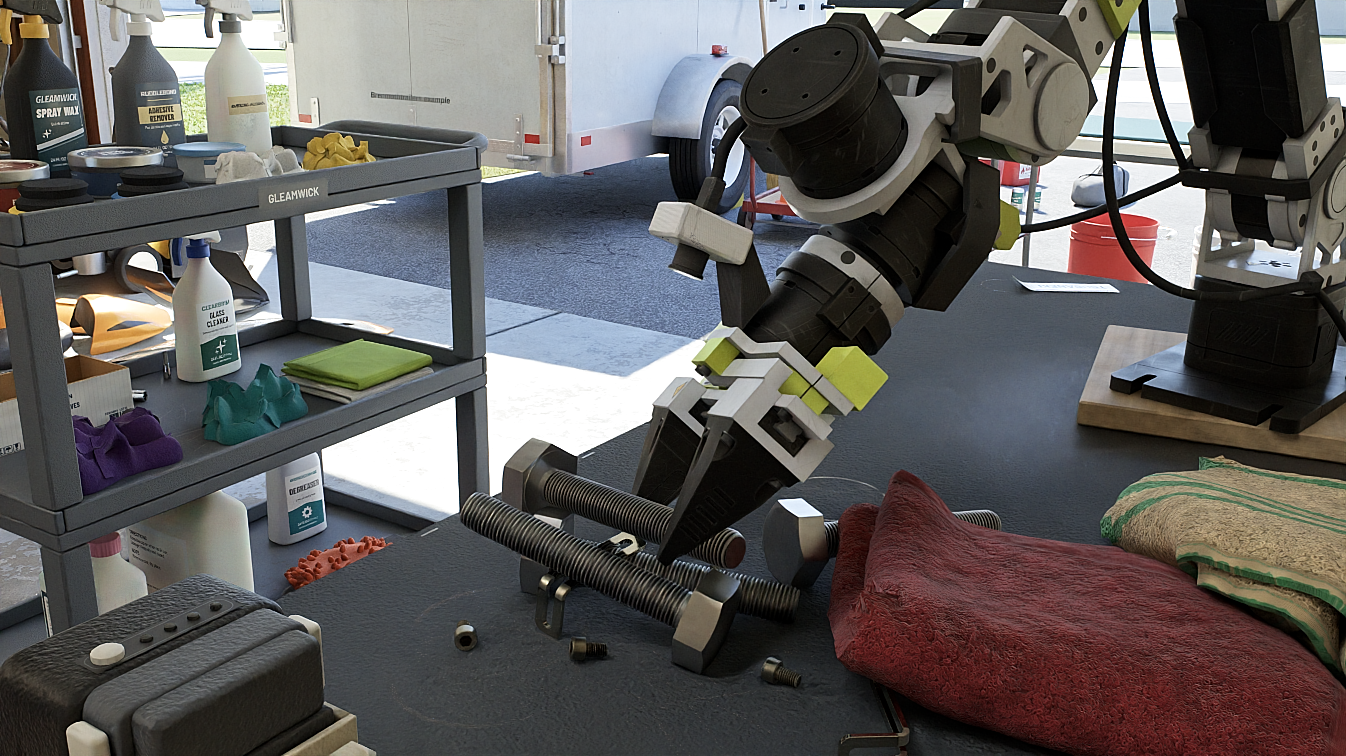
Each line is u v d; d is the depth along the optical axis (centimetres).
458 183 192.4
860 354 51.4
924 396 89.7
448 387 199.4
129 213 144.0
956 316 111.9
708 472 49.6
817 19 761.6
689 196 615.1
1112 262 426.9
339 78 569.2
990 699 47.1
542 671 52.8
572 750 47.4
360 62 561.2
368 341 218.8
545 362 381.6
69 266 476.2
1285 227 80.8
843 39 52.0
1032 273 129.8
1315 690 46.9
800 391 50.8
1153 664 48.2
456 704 50.3
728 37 653.5
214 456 161.0
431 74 544.8
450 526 66.6
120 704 31.1
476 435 207.5
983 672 47.5
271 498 216.1
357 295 456.6
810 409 47.4
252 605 35.9
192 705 31.4
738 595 53.4
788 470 49.0
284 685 33.7
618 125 564.5
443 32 536.0
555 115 526.5
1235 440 80.1
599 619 57.2
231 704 32.3
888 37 59.9
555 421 330.7
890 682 48.2
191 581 37.2
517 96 527.1
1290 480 66.0
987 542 58.5
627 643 55.2
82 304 387.2
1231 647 49.3
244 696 32.6
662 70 594.4
